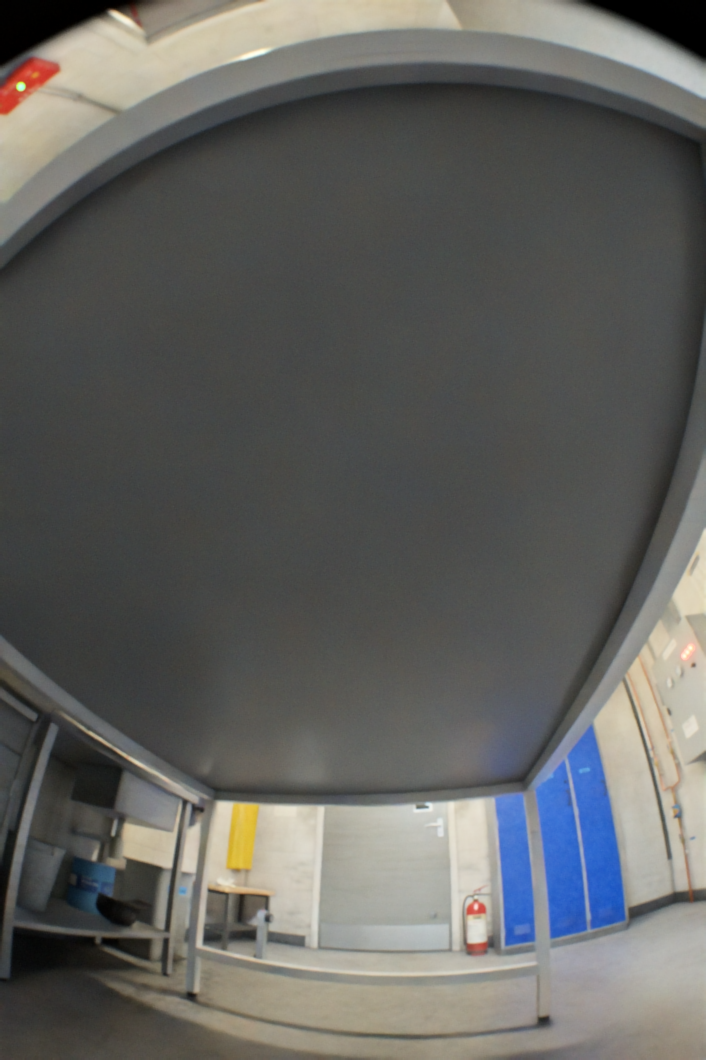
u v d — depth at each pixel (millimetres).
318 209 159
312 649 591
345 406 299
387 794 1287
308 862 2768
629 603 466
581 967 1128
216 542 424
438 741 884
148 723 880
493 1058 516
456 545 422
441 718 781
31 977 526
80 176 75
